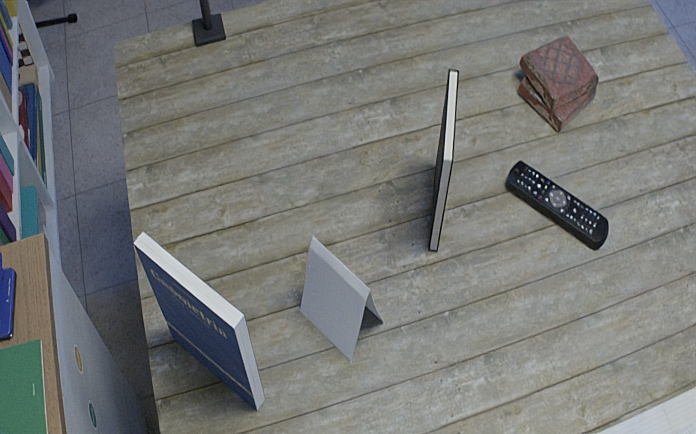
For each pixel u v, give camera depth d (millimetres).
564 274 1116
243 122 1266
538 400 1014
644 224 1161
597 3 1428
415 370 1040
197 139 1248
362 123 1264
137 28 2448
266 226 1161
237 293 1101
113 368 1473
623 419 996
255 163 1222
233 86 1308
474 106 1284
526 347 1056
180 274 843
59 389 1017
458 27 1384
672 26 2472
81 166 2154
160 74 1325
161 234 1153
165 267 847
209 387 1026
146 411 1774
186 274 843
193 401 1015
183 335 1002
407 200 1185
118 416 1400
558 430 991
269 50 1352
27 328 1052
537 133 1255
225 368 964
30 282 1091
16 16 1939
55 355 1041
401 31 1377
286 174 1211
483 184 1201
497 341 1061
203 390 1024
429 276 1116
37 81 2222
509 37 1372
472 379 1032
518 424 997
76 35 2442
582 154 1233
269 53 1348
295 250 1139
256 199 1186
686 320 1072
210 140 1247
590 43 1369
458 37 1370
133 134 1255
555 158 1228
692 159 1230
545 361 1044
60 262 1917
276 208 1178
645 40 1378
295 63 1335
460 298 1097
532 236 1151
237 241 1147
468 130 1257
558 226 1160
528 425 996
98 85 2318
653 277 1111
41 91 2217
